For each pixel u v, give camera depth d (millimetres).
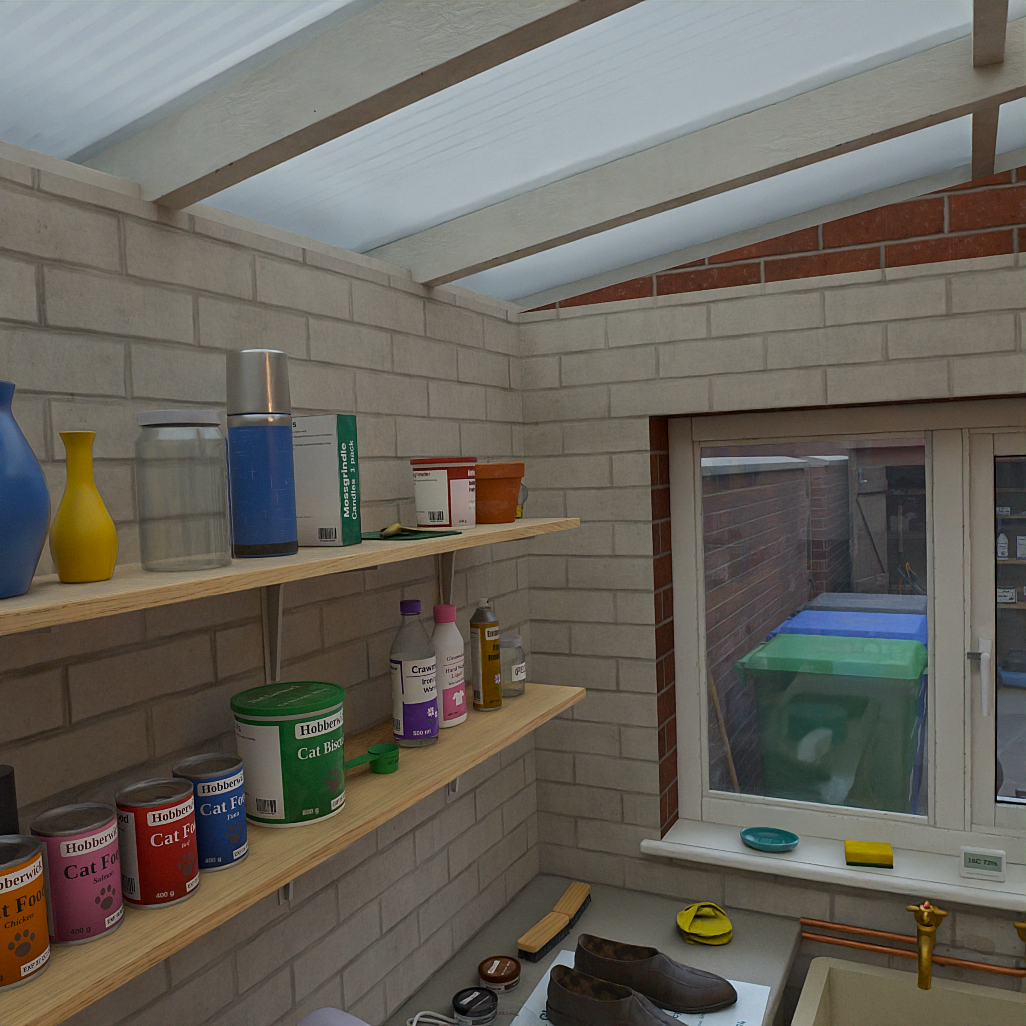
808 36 1159
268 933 1274
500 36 871
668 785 1986
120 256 1063
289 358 1332
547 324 1982
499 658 1590
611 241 1911
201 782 952
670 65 1179
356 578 1472
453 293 1798
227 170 1056
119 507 1060
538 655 2043
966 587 1747
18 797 938
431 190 1468
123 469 1066
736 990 1565
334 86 965
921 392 1643
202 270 1180
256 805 1082
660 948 1721
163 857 878
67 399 998
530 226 1546
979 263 1585
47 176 976
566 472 1983
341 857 1426
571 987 1531
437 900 1681
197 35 935
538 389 2002
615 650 1955
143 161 1106
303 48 982
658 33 1093
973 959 1657
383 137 1249
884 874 1723
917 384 1646
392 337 1572
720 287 1802
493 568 1895
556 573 2009
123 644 1062
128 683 1068
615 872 1988
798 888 1803
